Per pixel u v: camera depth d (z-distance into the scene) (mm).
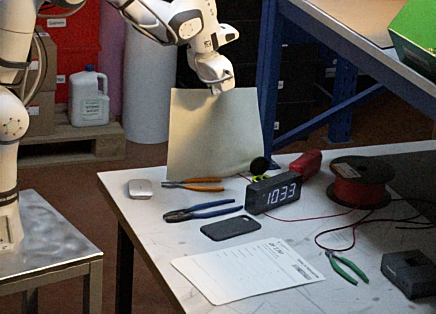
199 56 2784
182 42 2637
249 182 2926
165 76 5120
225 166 2912
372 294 2424
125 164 5000
